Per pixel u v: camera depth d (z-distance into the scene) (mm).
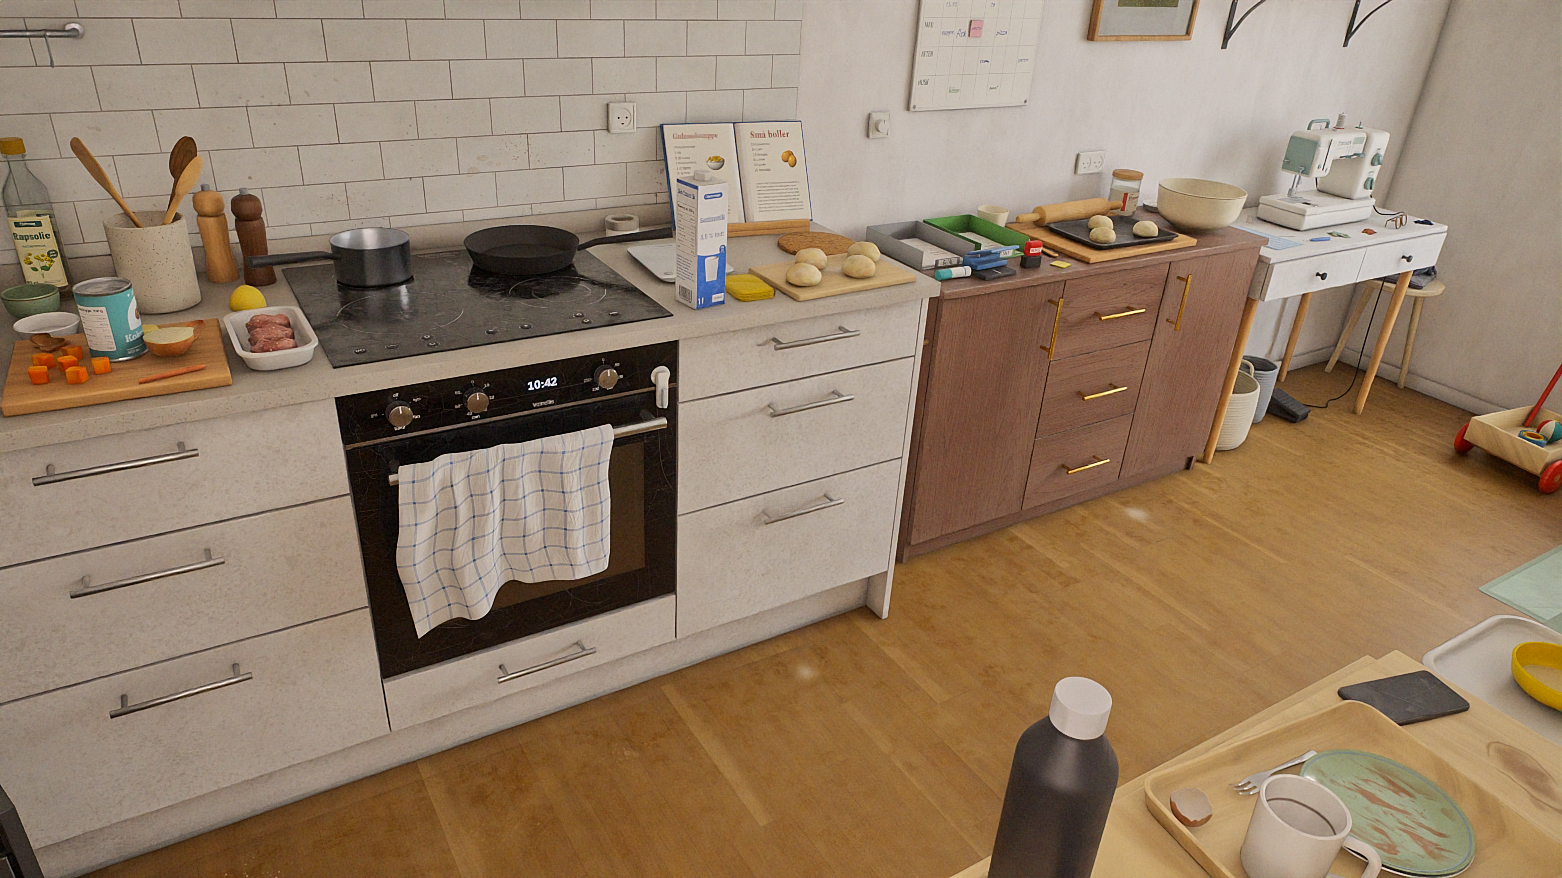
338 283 1914
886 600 2548
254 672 1723
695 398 1968
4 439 1356
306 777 1949
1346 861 1042
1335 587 2820
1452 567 2948
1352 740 1201
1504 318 3805
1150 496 3216
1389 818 1082
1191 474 3364
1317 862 963
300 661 1760
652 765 2092
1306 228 3333
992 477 2813
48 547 1469
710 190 1821
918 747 2182
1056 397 2812
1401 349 4149
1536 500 3343
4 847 828
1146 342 2925
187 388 1484
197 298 1785
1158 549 2941
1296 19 3325
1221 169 3450
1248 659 2515
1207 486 3297
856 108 2570
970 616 2605
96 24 1697
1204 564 2885
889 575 2512
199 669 1669
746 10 2295
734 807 2007
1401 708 1251
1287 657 2531
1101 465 3069
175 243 1714
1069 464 2980
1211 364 3152
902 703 2301
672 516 2064
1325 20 3405
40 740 1581
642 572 2085
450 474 1683
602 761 2094
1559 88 3516
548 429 1824
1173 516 3114
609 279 2024
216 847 1854
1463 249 3877
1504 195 3724
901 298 2101
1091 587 2751
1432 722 1245
